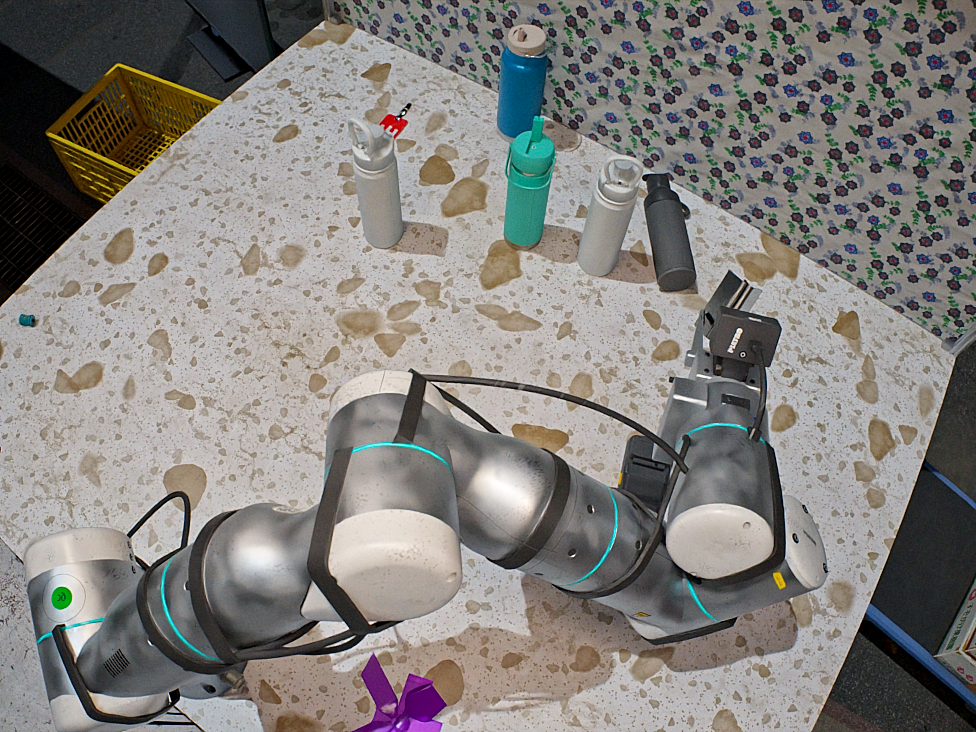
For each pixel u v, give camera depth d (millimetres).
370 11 1562
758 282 1352
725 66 1166
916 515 1739
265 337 1248
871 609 1628
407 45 1586
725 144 1298
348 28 1632
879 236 1235
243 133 1465
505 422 1197
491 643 1036
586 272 1335
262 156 1437
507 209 1281
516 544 575
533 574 621
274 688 989
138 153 2413
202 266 1309
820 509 1150
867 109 1061
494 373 1237
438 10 1447
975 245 1112
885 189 1153
